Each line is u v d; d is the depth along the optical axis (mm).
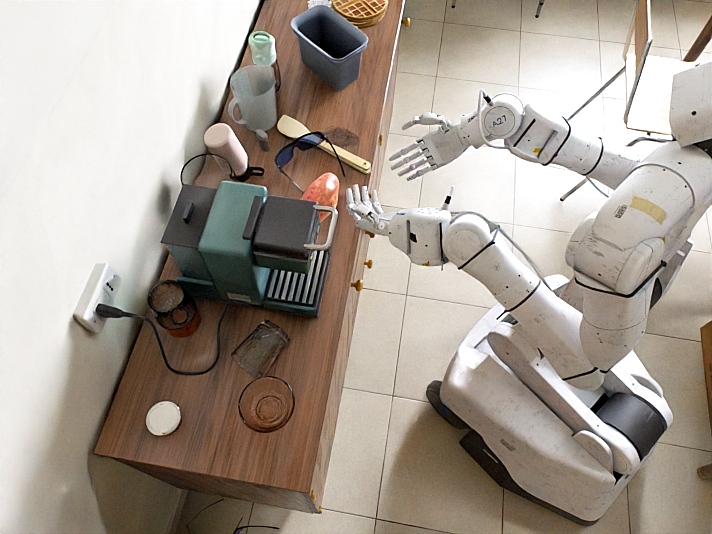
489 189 2431
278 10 1790
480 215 1035
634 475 1869
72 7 891
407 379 2022
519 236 2316
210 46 1479
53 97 878
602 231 795
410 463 1883
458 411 1701
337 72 1546
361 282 1460
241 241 1072
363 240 1733
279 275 1303
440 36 2899
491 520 1800
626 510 1817
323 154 1508
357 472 1868
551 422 1580
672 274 1163
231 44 1635
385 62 1678
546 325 978
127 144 1126
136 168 1178
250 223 1080
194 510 1811
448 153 1216
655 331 2116
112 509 1317
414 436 1926
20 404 913
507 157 2517
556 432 1566
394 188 2432
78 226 999
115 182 1102
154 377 1209
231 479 1113
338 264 1345
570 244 830
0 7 744
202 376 1211
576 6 3016
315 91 1620
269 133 1543
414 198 2407
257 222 1094
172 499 1730
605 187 2438
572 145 1130
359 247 1595
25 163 837
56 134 899
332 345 1246
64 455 1070
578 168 1163
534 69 2786
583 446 1543
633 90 1906
